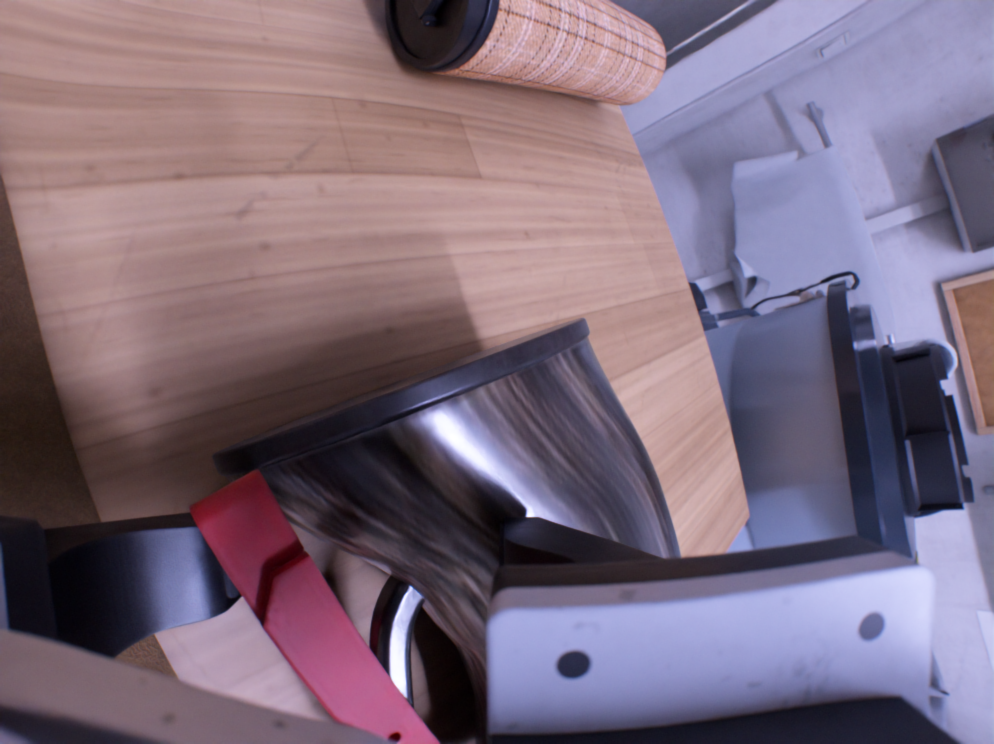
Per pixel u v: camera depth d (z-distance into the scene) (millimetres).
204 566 91
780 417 382
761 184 1218
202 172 145
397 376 182
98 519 106
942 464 318
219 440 136
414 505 104
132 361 123
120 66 129
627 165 352
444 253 209
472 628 122
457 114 236
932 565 1127
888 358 376
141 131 132
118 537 78
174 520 95
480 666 131
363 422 97
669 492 291
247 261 152
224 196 150
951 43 881
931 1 887
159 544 85
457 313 207
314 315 165
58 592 59
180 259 137
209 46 152
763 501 390
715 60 1100
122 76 130
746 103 1257
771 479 383
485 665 129
